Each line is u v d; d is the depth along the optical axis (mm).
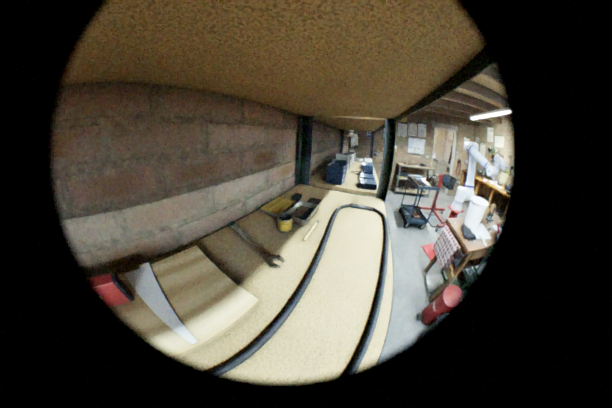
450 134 2986
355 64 134
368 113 430
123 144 138
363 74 155
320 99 329
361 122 723
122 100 124
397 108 286
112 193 115
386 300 97
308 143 731
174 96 214
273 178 540
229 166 358
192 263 174
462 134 1805
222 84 227
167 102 204
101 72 55
